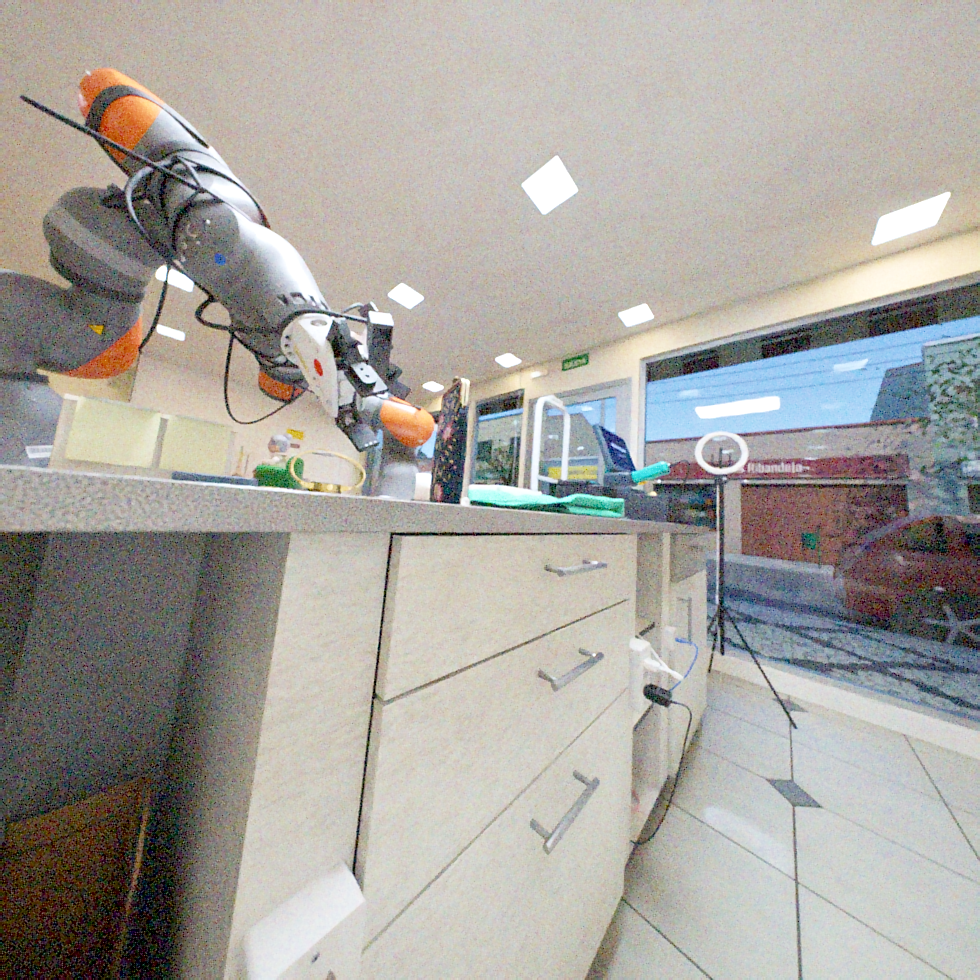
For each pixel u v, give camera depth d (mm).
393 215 1780
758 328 2144
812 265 1881
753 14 984
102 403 298
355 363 350
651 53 1084
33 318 561
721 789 1106
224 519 198
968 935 747
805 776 1198
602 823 613
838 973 664
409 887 301
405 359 3565
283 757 244
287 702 247
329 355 357
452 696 345
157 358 4131
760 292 2127
